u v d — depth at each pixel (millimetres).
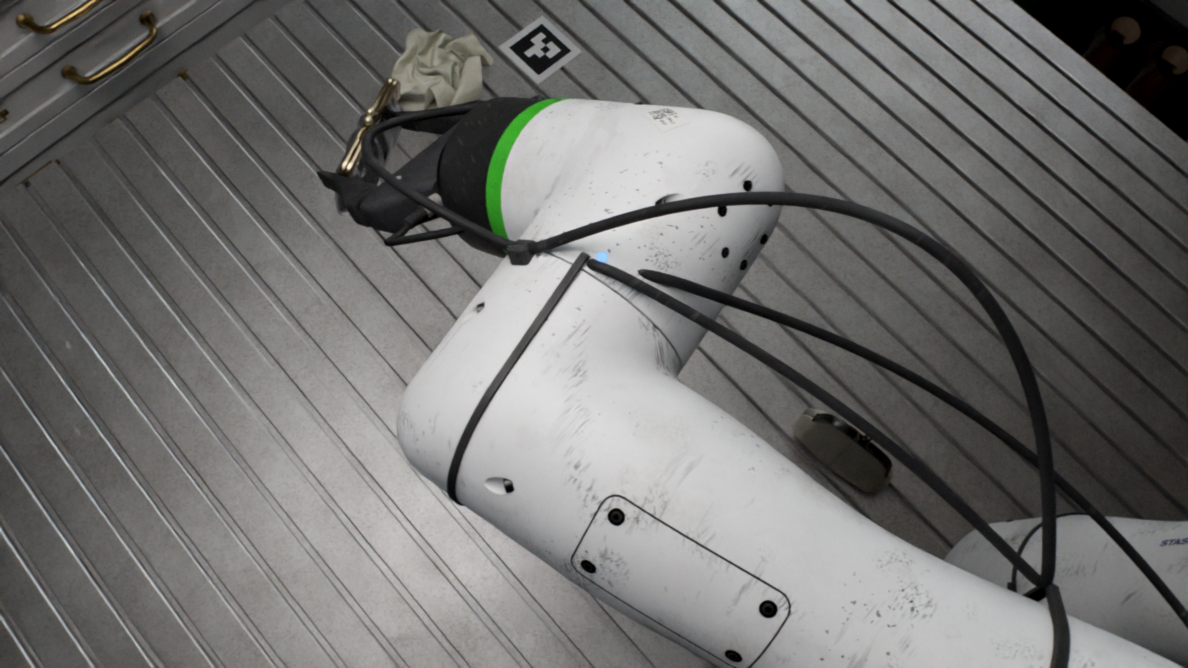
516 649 888
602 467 333
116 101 1186
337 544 916
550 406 343
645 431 338
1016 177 1093
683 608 329
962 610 313
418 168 554
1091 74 1150
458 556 916
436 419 357
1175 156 1111
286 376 988
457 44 1099
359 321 1000
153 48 1162
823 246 1051
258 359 981
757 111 1112
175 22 1157
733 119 398
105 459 938
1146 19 2061
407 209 541
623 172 380
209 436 950
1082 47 2022
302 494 933
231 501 928
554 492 338
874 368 1013
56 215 1034
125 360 976
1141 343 1022
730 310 1019
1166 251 1064
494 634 903
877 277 1039
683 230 372
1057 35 2045
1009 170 1095
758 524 324
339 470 943
